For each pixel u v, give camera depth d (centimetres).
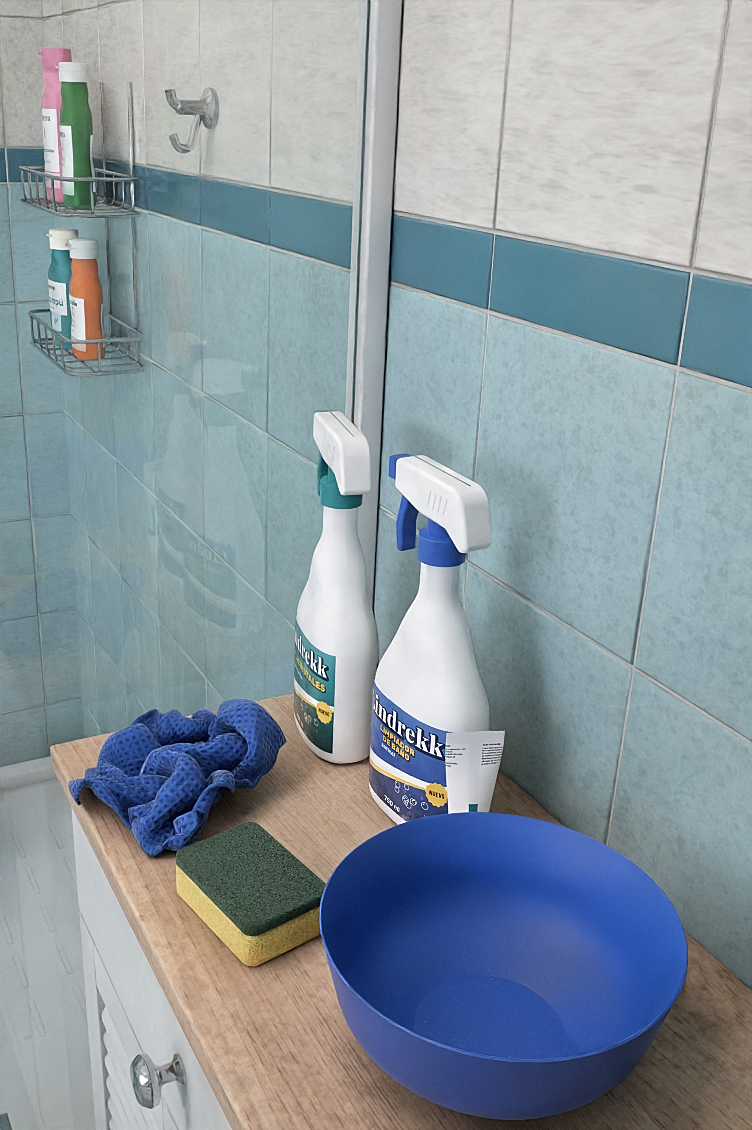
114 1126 99.9
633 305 69.0
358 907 65.8
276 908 68.3
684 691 70.0
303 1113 58.1
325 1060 61.5
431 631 76.0
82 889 93.4
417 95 86.9
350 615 85.6
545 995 66.0
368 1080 60.3
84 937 95.9
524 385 80.2
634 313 69.0
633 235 68.1
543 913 69.2
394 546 100.9
